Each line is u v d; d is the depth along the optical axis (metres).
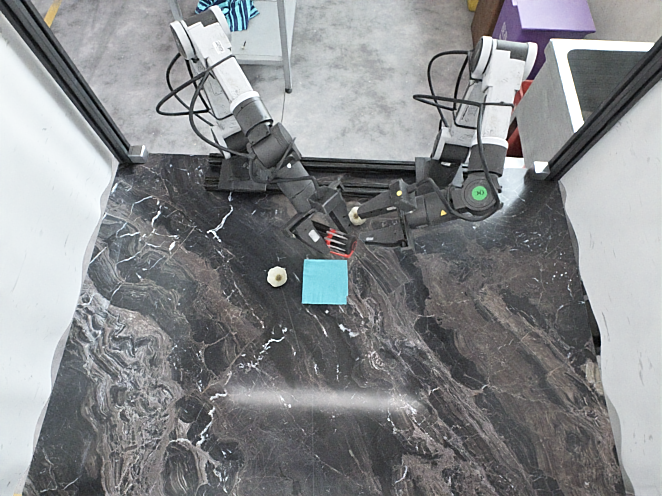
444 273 1.021
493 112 0.674
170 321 0.969
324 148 2.251
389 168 1.109
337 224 0.796
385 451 0.861
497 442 0.869
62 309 0.933
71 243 0.981
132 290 0.999
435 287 1.006
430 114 2.350
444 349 0.946
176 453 0.857
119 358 0.934
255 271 1.020
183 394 0.904
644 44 1.381
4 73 0.748
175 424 0.880
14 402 0.803
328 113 2.349
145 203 1.096
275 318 0.973
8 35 0.762
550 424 0.884
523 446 0.867
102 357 0.935
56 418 0.883
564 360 0.938
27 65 0.809
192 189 1.114
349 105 2.373
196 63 0.793
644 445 0.808
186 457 0.855
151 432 0.873
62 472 0.842
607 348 0.926
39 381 0.873
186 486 0.834
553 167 1.087
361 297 0.995
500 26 2.094
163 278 1.011
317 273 1.014
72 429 0.874
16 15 0.736
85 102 0.925
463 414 0.891
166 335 0.956
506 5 2.018
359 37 2.595
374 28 2.629
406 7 2.709
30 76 0.814
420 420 0.886
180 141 2.264
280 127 0.687
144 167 1.141
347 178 1.131
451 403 0.900
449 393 0.908
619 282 0.895
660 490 0.771
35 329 0.868
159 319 0.970
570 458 0.858
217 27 0.696
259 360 0.934
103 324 0.965
